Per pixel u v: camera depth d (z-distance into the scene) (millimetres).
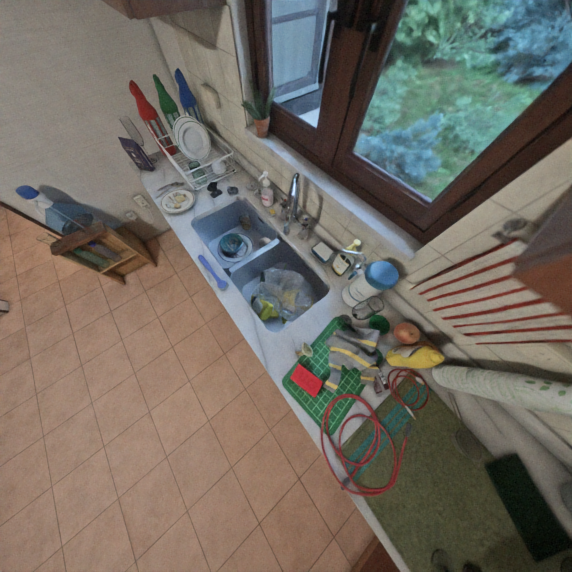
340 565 994
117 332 1526
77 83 985
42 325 1549
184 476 1145
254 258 837
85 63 956
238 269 818
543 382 359
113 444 1211
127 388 1351
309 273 867
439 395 578
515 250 298
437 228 474
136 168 1064
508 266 315
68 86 974
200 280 1739
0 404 1305
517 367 466
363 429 537
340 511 1082
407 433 523
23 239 1941
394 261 586
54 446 1206
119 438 1225
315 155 664
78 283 1720
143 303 1637
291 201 537
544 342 341
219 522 1061
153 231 1905
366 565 919
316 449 1204
